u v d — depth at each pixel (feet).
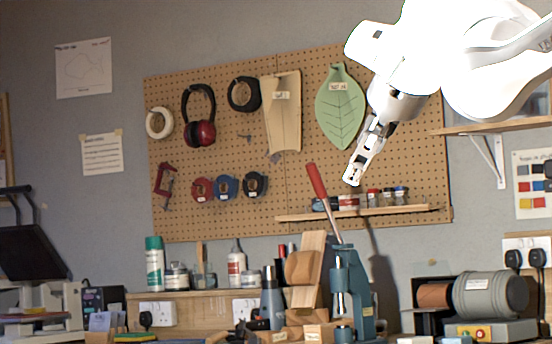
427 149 15.317
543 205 14.501
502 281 13.275
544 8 14.435
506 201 14.816
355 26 15.972
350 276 14.166
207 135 17.070
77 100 18.979
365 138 6.461
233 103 16.828
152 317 17.226
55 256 17.768
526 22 6.033
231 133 17.121
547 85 14.450
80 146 18.979
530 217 14.625
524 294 13.371
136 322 17.542
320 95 16.067
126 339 16.892
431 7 6.052
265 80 16.581
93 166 18.817
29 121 19.624
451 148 15.223
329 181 16.193
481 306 13.389
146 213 18.232
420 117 15.357
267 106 16.577
